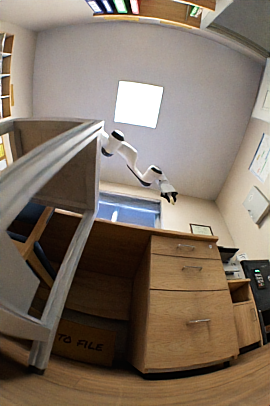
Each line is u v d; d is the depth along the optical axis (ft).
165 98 5.773
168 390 0.577
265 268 3.372
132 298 3.406
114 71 5.217
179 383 0.732
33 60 4.613
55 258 3.843
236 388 0.315
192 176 7.876
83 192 2.049
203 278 2.108
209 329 1.426
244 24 2.657
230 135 6.280
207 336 1.344
